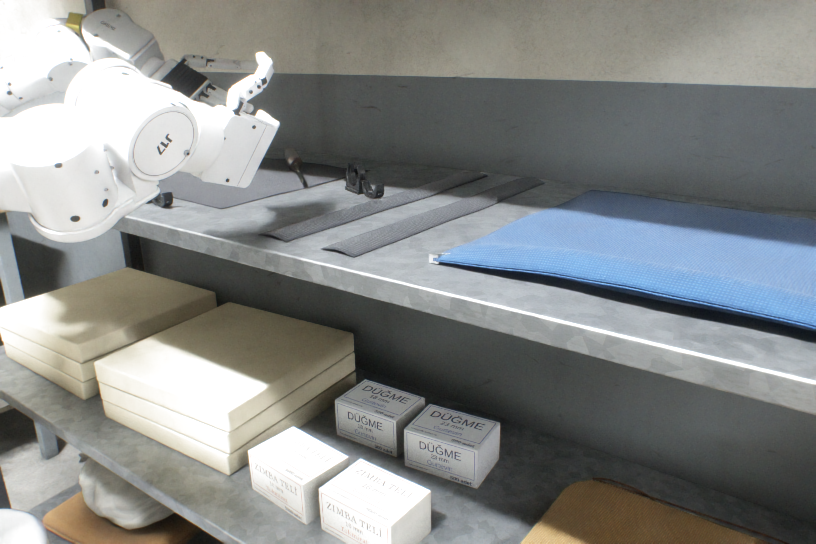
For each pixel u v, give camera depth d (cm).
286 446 104.2
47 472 209.1
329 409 127.8
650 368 50.2
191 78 113.0
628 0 92.8
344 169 115.9
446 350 130.3
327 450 103.0
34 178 53.5
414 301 62.4
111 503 148.9
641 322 53.0
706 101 90.5
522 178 104.3
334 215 85.0
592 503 96.5
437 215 83.9
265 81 73.4
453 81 113.0
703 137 92.0
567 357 114.6
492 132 111.3
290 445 104.4
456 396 132.1
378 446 114.5
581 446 114.7
